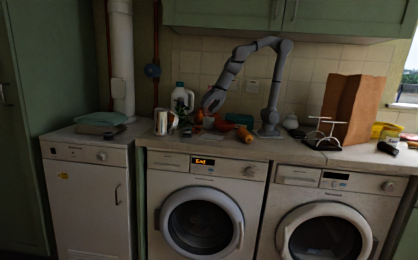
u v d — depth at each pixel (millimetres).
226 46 1353
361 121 1042
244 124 1194
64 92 1197
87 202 1056
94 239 1119
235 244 1039
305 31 1007
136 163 969
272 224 1039
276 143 1003
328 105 1073
